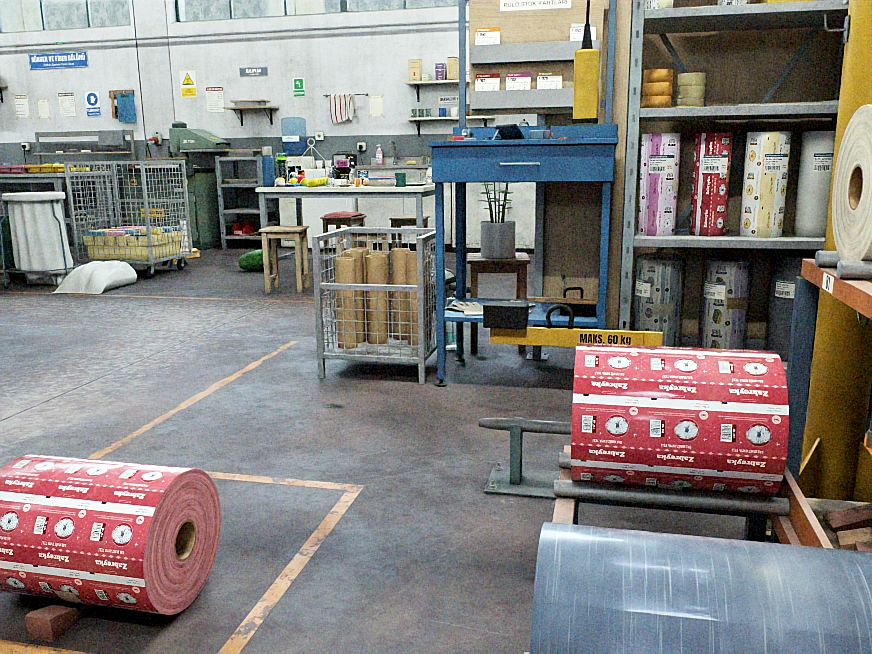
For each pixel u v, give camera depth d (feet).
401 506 6.711
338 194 17.973
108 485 4.969
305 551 5.948
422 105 25.822
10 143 29.764
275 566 5.736
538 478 7.204
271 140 27.313
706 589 2.641
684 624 2.578
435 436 8.402
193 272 21.173
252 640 4.849
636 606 2.635
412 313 10.872
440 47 25.261
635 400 4.775
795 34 9.896
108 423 8.936
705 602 2.608
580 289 10.596
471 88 10.761
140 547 4.689
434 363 11.417
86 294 17.802
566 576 2.742
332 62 26.187
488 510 6.615
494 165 9.380
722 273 9.759
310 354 12.031
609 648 2.593
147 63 27.727
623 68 10.459
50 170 20.007
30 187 20.319
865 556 2.758
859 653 2.445
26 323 14.623
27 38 28.590
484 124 25.191
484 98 10.640
